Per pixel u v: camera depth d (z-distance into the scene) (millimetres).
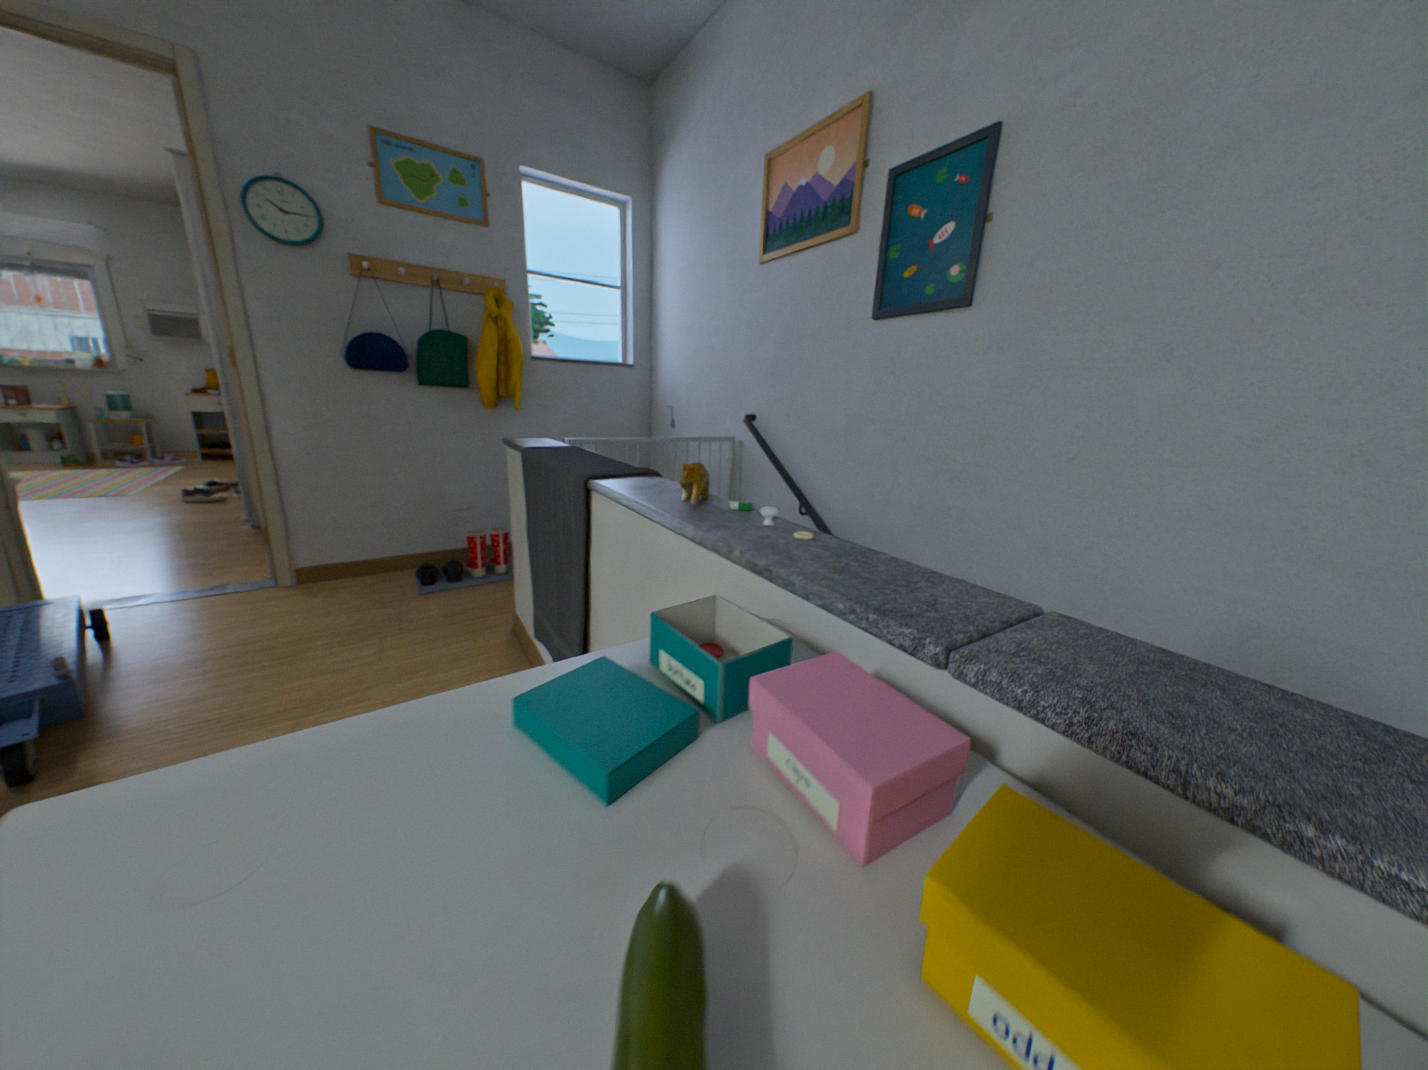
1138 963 189
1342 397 937
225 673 1728
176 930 241
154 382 5748
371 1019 209
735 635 489
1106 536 1244
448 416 2662
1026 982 190
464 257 2557
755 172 2203
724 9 2282
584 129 2738
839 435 1929
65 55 2992
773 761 345
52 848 280
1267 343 1004
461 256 2549
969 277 1445
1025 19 1302
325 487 2449
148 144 4093
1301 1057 166
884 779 269
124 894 257
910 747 294
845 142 1781
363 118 2258
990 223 1405
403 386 2529
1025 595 1413
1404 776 288
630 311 3106
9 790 1244
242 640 1941
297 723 1489
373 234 2352
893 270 1661
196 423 5792
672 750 352
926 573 577
